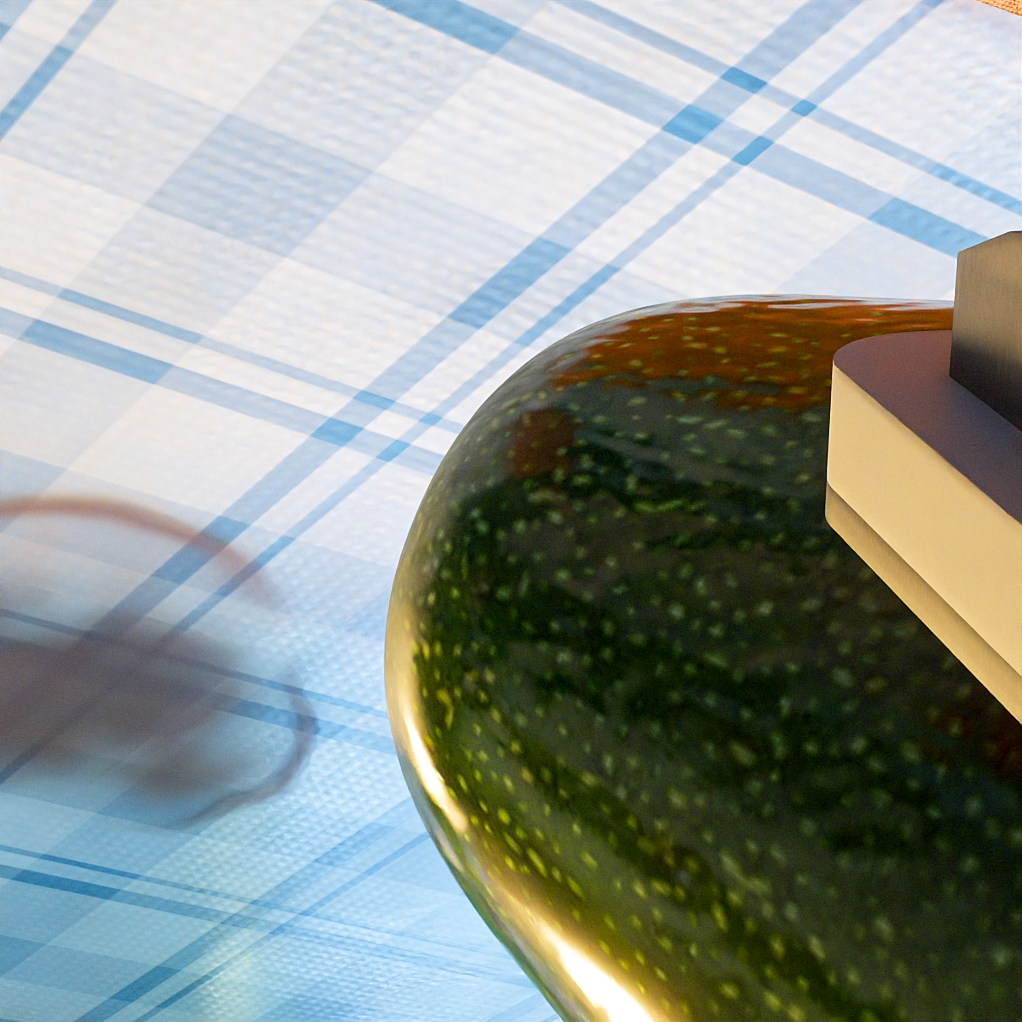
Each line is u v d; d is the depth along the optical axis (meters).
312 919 0.392
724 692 0.122
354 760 0.347
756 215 0.251
